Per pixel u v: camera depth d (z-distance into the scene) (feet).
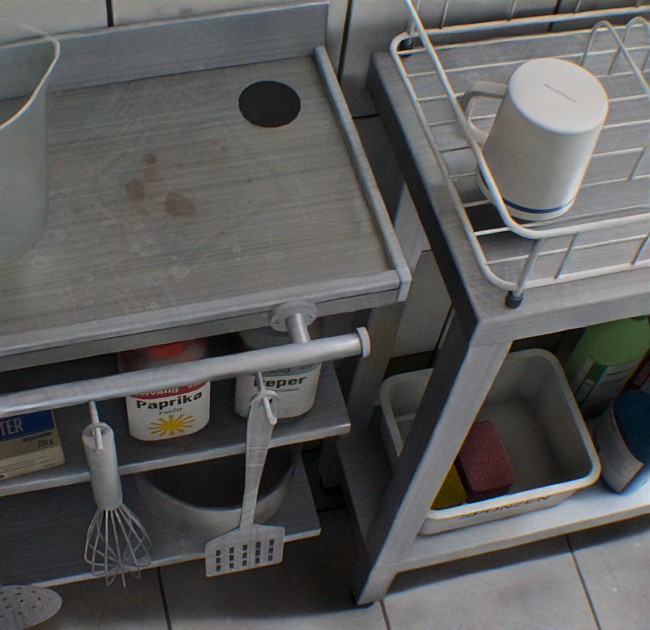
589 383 4.426
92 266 2.617
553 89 2.411
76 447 3.392
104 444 2.437
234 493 4.300
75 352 2.528
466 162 2.804
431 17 3.006
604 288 2.591
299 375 3.155
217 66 2.973
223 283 2.593
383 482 4.592
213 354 3.578
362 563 4.573
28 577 4.121
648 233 2.427
